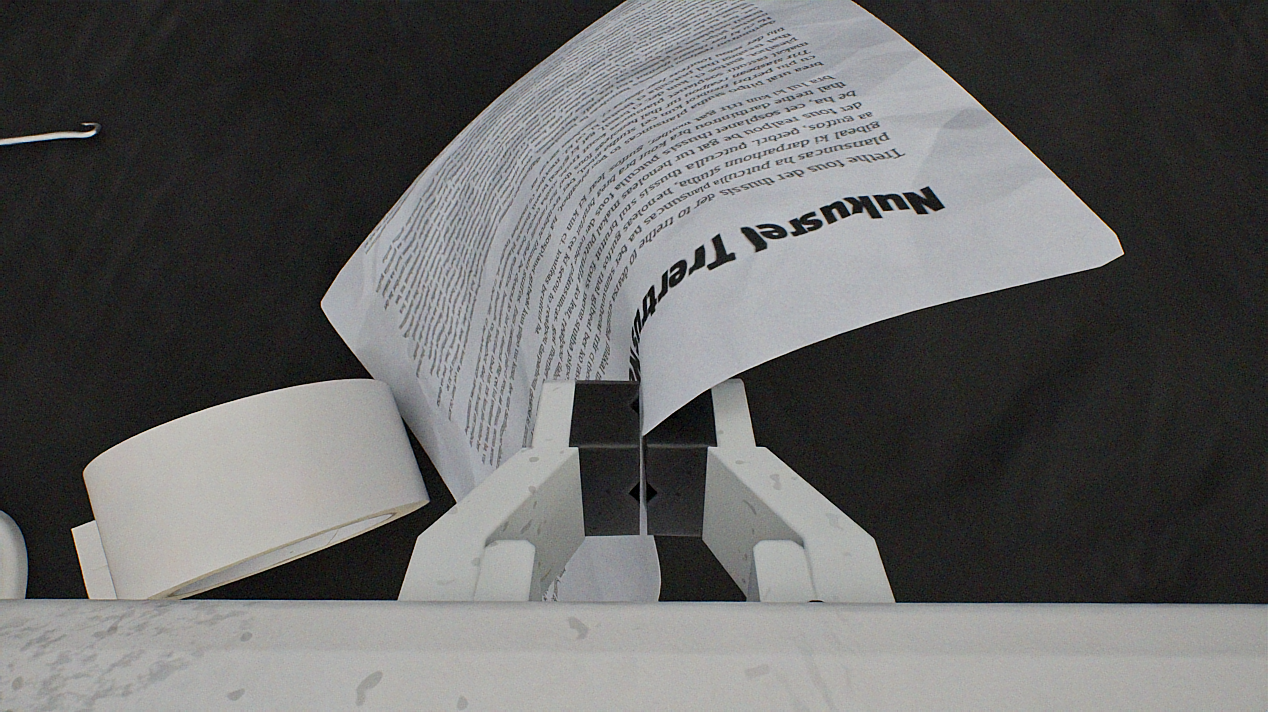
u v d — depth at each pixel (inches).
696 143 5.28
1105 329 12.74
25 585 11.22
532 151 7.70
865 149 4.68
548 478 3.68
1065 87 13.52
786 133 5.03
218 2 13.09
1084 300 12.82
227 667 2.48
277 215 12.47
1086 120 13.42
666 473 3.99
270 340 12.10
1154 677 2.38
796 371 12.38
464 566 3.19
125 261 12.22
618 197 5.43
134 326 12.04
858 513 12.02
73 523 11.47
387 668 2.47
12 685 2.45
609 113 6.84
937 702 2.33
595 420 4.05
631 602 2.74
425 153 12.77
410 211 10.58
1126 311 12.82
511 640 2.55
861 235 4.09
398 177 12.67
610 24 9.73
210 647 2.55
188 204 12.43
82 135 12.28
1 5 12.91
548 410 4.13
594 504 4.14
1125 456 12.37
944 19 13.65
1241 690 2.34
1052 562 12.01
